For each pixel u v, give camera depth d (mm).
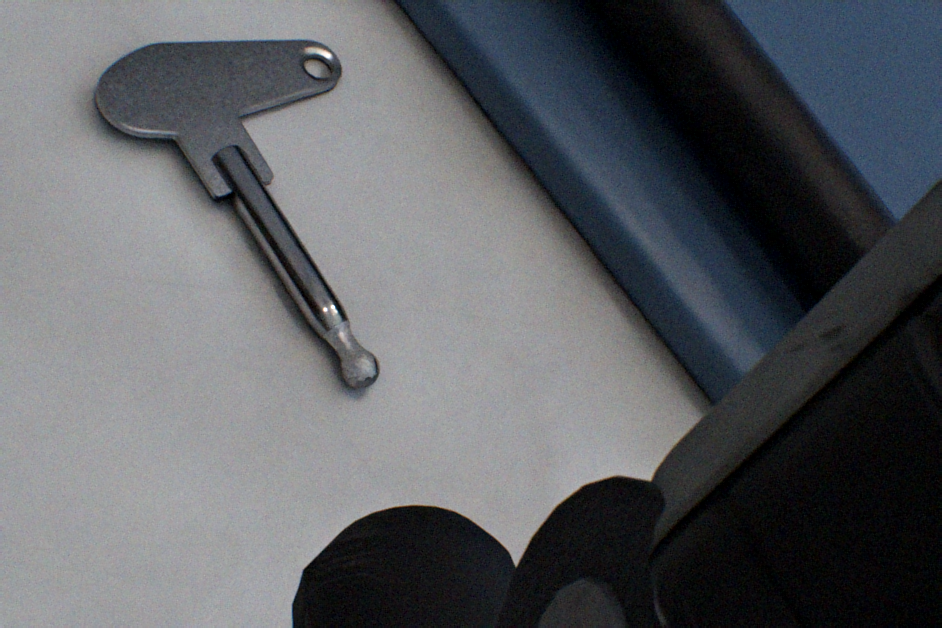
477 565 83
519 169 232
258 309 200
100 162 203
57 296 189
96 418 183
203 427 188
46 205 196
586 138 225
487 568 84
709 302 217
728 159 219
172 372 190
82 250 194
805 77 254
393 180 221
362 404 199
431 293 213
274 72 220
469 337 212
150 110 205
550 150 225
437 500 196
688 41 219
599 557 57
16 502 173
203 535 180
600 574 57
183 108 208
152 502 180
